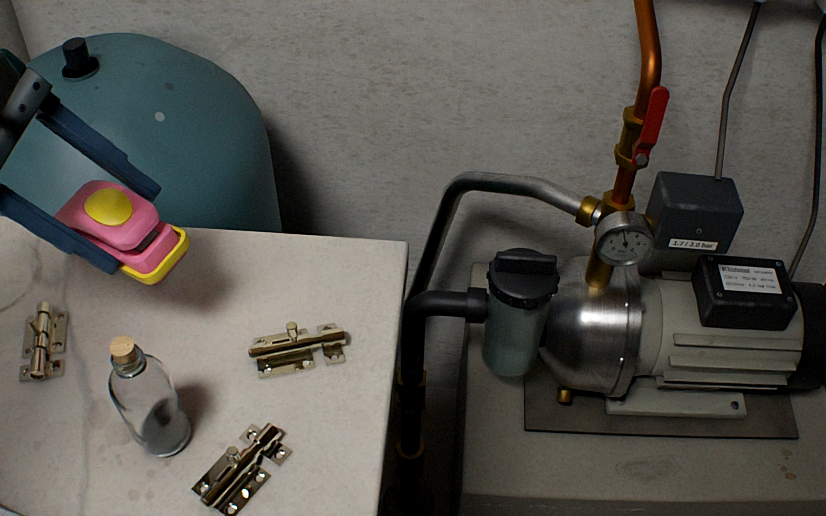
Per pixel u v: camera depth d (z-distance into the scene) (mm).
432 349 1445
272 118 1064
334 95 1026
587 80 970
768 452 986
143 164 711
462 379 1268
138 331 532
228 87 833
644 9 727
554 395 1052
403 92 1013
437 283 1301
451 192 995
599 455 992
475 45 948
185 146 740
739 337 924
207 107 777
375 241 599
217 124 777
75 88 726
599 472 973
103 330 531
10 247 591
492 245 1220
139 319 540
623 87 972
